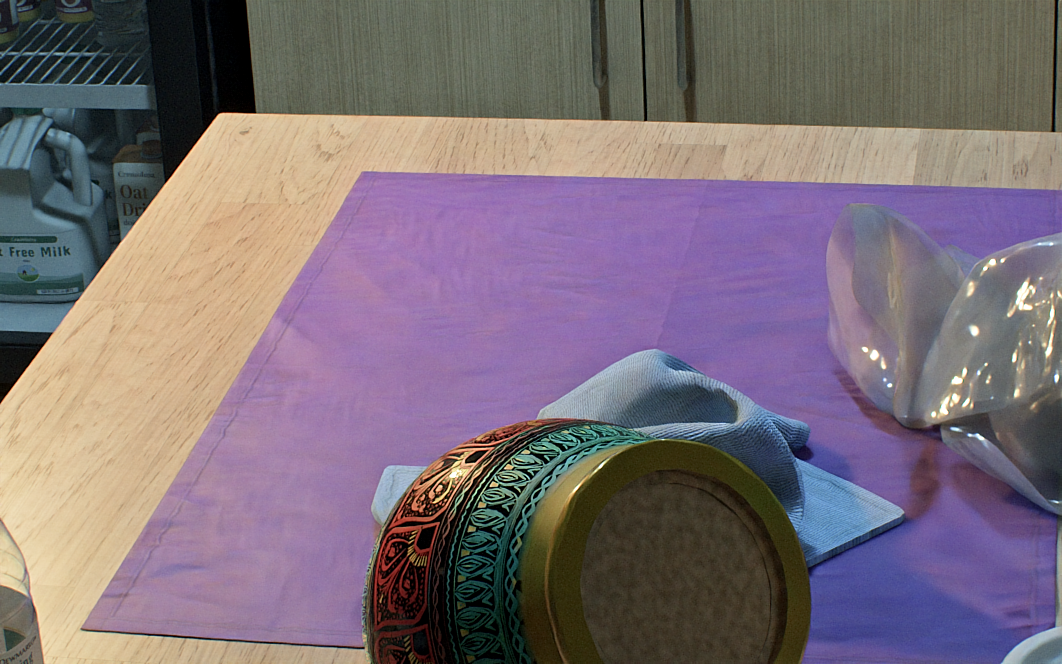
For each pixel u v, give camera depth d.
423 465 1.412
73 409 1.487
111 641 1.272
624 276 1.607
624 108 3.143
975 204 1.679
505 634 1.039
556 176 1.747
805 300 1.567
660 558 1.053
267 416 1.468
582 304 1.576
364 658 1.250
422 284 1.610
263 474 1.410
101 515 1.380
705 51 3.097
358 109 3.200
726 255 1.627
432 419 1.457
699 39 3.093
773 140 1.788
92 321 1.586
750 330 1.536
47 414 1.483
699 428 1.300
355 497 1.384
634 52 3.112
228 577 1.319
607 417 1.352
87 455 1.438
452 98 3.174
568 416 1.373
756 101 3.112
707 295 1.579
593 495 1.037
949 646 1.235
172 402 1.489
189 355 1.541
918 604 1.269
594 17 3.061
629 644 1.038
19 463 1.433
